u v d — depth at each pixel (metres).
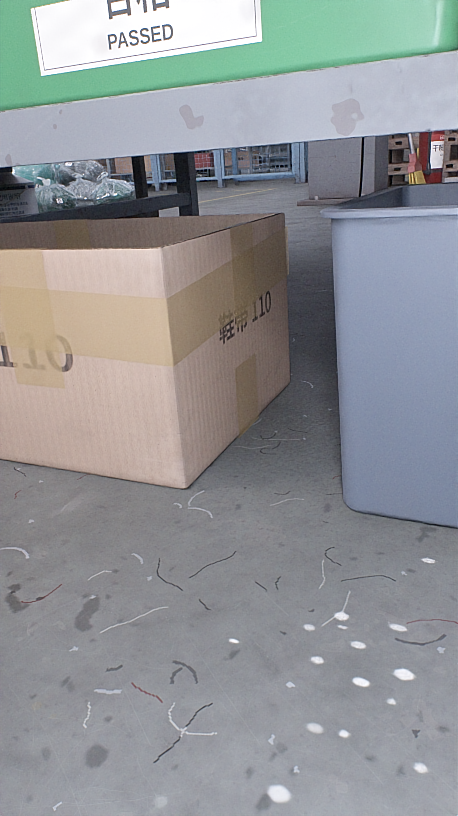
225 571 0.368
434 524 0.396
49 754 0.260
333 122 0.315
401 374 0.364
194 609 0.339
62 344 0.457
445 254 0.328
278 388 0.633
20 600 0.356
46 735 0.269
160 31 0.348
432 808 0.227
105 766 0.253
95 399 0.465
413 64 0.291
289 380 0.665
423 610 0.326
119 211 1.288
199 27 0.339
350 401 0.385
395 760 0.246
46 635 0.327
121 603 0.347
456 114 0.292
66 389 0.473
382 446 0.388
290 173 6.400
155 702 0.281
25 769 0.254
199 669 0.298
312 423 0.566
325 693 0.279
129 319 0.425
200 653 0.308
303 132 0.323
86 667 0.304
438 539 0.384
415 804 0.229
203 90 0.336
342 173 3.131
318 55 0.323
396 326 0.354
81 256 0.423
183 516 0.430
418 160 3.393
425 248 0.331
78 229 0.704
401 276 0.342
